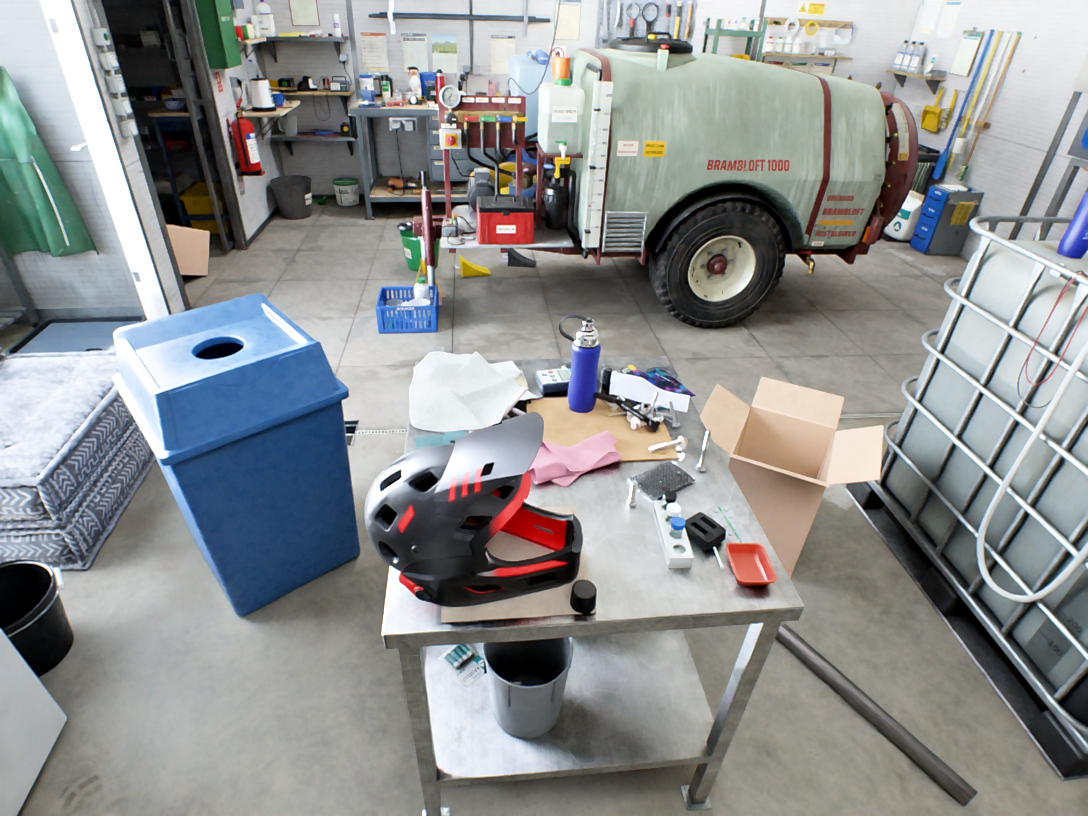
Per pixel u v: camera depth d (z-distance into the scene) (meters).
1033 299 1.676
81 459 2.042
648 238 3.585
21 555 1.990
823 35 5.444
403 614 1.024
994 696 1.783
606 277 4.388
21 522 1.933
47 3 2.613
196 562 2.117
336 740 1.629
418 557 0.983
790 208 3.402
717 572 1.120
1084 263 1.720
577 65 3.340
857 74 5.656
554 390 1.596
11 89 2.842
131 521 2.267
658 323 3.794
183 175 5.468
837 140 3.255
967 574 1.932
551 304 3.977
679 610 1.047
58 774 1.524
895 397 3.163
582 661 1.573
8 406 2.116
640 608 1.049
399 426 2.819
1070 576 1.582
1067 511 1.587
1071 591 1.579
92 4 2.747
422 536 0.954
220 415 1.558
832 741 1.664
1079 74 3.868
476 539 0.955
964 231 4.951
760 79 3.157
